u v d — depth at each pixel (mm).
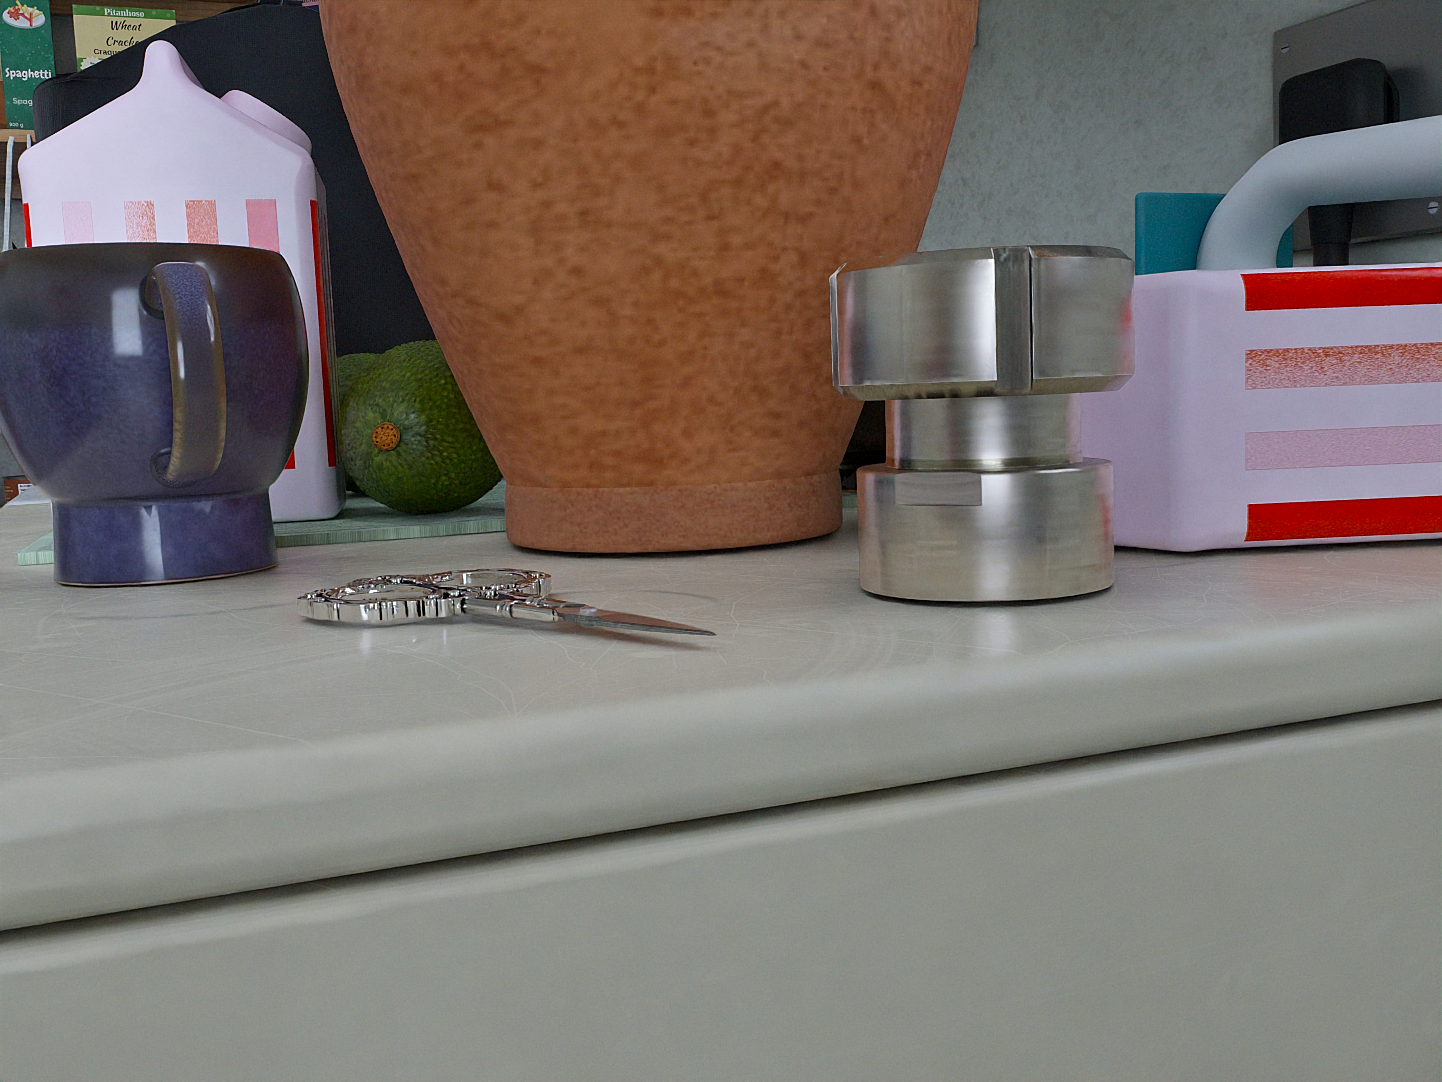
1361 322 376
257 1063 210
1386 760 291
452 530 522
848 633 289
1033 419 317
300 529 525
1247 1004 283
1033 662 260
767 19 372
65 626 339
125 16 2251
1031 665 260
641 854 231
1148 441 386
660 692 240
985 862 256
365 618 318
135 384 391
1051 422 319
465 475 544
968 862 255
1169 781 270
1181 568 363
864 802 250
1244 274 376
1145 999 273
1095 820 265
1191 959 276
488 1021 223
